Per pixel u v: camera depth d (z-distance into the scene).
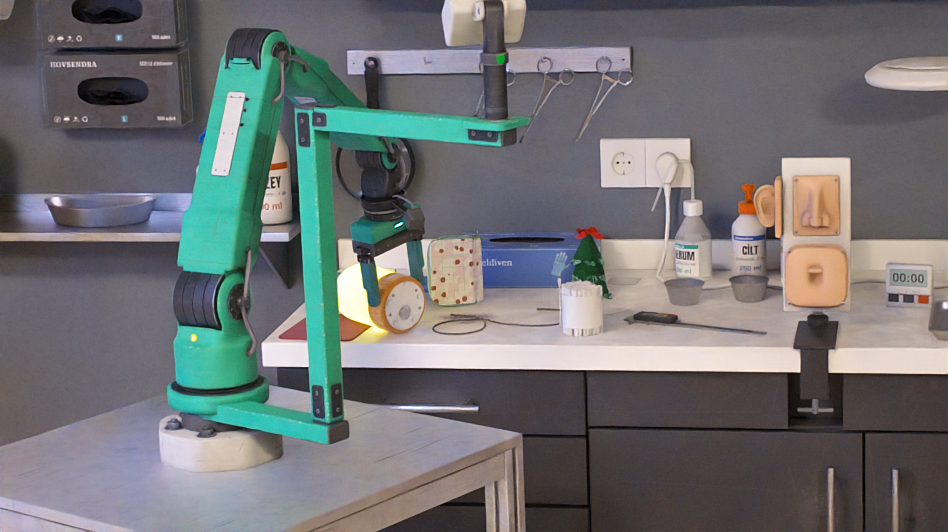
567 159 4.030
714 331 3.607
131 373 4.260
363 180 3.589
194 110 4.130
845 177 3.524
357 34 4.048
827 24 3.901
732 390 3.550
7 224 4.108
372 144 3.510
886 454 3.529
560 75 3.968
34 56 4.161
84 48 4.141
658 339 3.573
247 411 3.182
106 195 4.185
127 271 4.218
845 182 3.526
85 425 3.464
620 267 4.038
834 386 3.581
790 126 3.949
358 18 4.041
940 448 3.513
